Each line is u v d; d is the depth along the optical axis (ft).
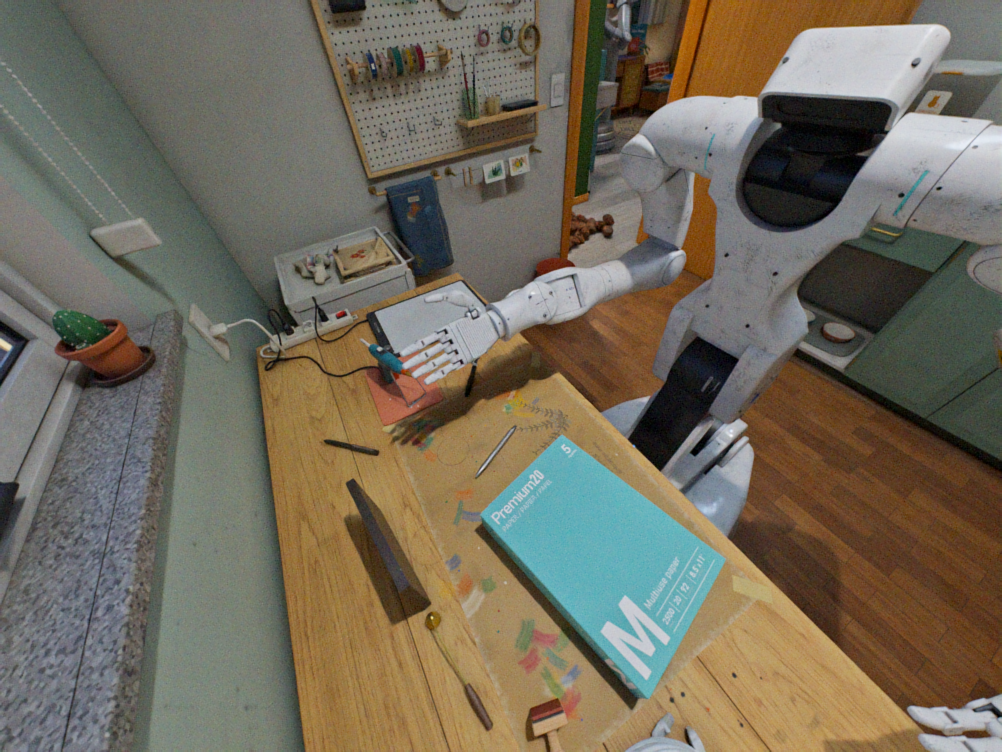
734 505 3.114
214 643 1.313
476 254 6.083
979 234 1.099
